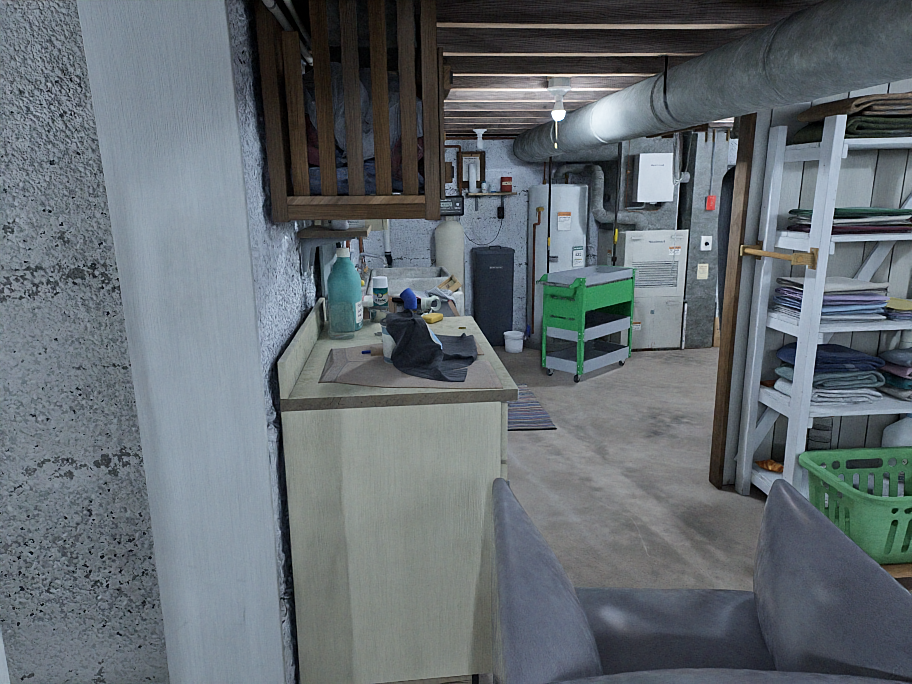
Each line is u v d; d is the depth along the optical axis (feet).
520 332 18.485
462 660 5.717
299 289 6.820
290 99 4.857
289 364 5.123
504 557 3.901
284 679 5.081
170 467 4.588
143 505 5.571
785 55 5.459
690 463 10.834
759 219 9.040
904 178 9.134
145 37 3.959
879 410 8.364
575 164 18.099
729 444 9.801
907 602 3.503
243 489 4.683
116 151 4.084
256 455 4.635
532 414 13.156
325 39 4.790
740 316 9.343
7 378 5.195
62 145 4.869
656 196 17.476
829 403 8.526
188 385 4.468
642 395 14.371
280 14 4.812
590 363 15.402
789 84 5.583
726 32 7.625
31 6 4.656
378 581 5.453
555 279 15.197
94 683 5.919
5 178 4.880
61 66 4.753
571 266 18.004
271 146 4.881
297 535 5.279
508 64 8.707
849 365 8.471
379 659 5.625
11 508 5.460
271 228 5.307
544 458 11.079
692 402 13.876
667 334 18.125
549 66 8.771
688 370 16.283
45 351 5.187
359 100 4.909
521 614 3.380
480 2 6.036
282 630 5.040
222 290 4.345
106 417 5.355
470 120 15.192
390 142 5.167
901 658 3.253
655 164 17.275
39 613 5.698
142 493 5.548
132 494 5.540
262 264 4.877
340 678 5.625
